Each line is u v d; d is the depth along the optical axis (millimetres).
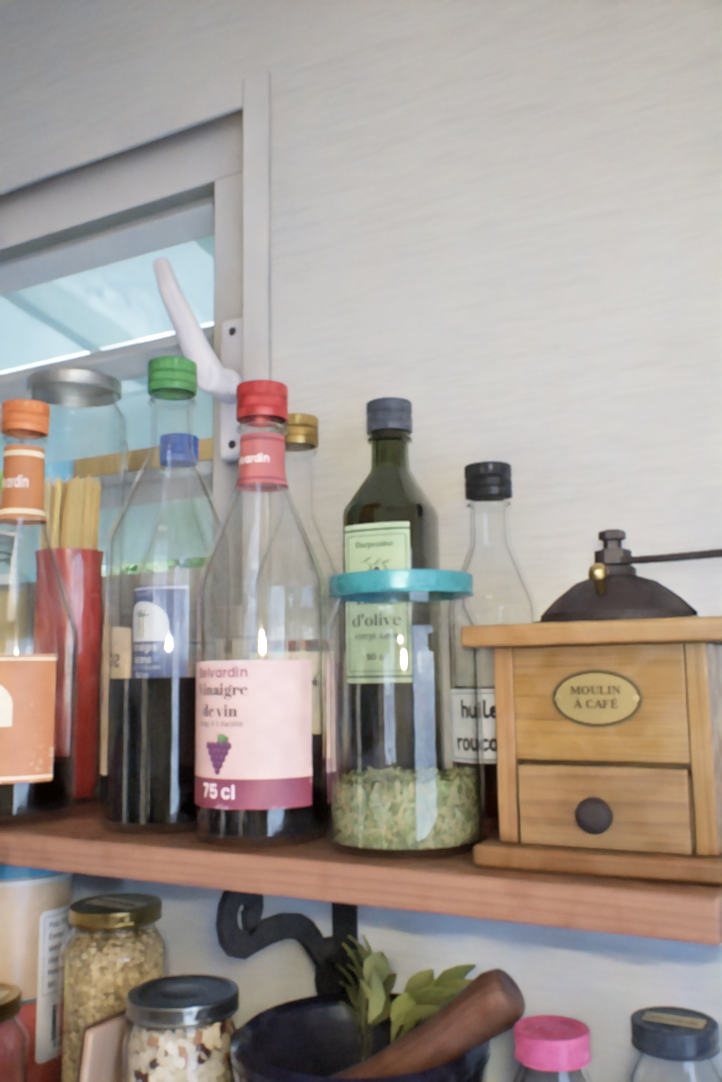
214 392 795
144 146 923
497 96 732
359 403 760
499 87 733
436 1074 523
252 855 526
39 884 744
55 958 749
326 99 810
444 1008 548
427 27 770
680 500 633
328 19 819
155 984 648
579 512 664
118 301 1030
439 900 470
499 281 714
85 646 785
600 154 687
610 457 658
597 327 674
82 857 582
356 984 699
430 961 679
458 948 670
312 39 825
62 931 758
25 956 731
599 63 696
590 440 667
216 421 841
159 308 1023
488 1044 568
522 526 683
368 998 629
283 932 639
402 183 764
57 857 591
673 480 636
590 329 676
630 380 658
